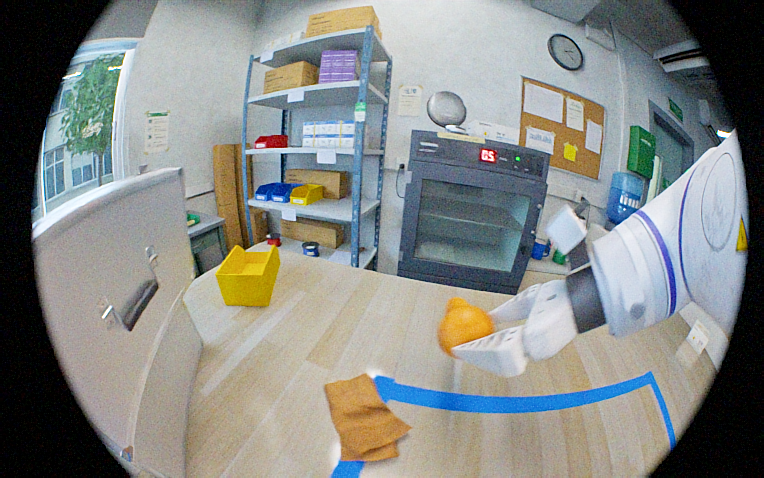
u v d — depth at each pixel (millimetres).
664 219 67
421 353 379
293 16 1201
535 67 994
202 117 1195
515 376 310
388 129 1386
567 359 319
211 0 664
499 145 793
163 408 102
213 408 184
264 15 1224
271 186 1440
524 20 872
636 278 80
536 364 327
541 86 1022
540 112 1085
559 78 965
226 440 145
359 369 334
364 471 161
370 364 348
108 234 73
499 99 1147
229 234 1578
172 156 1023
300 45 899
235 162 1540
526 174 798
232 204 1560
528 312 213
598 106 916
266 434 182
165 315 158
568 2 544
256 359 308
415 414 256
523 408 240
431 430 228
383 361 357
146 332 111
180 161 1108
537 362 332
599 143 1003
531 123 1129
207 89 1136
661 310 59
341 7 1122
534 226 830
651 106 678
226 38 1059
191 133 1140
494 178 819
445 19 1028
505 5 863
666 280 58
